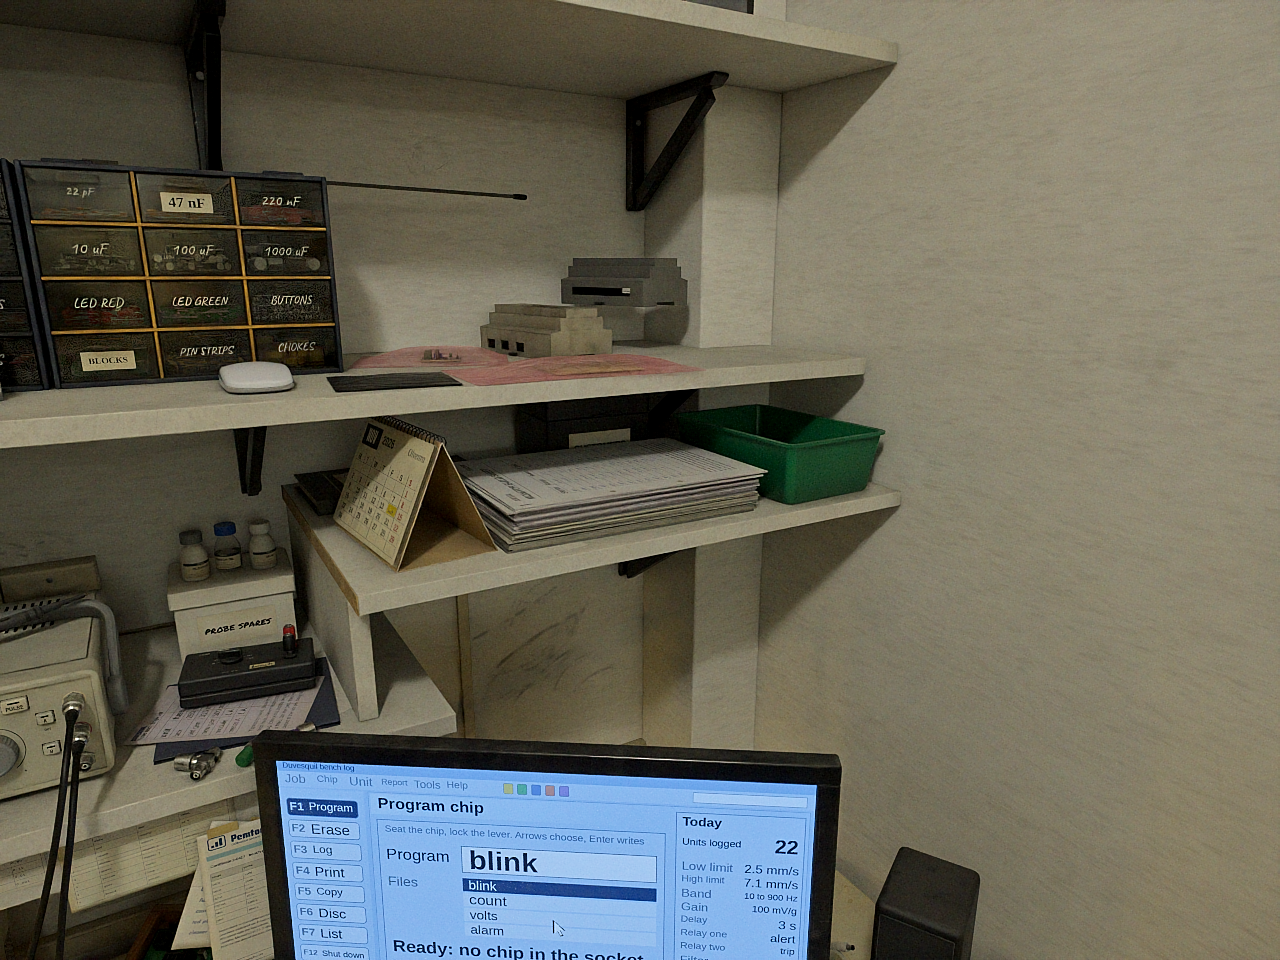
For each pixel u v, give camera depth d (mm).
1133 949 821
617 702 1362
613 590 1306
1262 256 650
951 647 967
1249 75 642
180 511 959
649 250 1184
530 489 824
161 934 917
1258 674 692
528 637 1244
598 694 1337
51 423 588
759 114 1072
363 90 959
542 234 1112
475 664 1207
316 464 1026
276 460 1001
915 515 987
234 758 706
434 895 683
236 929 733
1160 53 693
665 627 1288
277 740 661
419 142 1004
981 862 971
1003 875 946
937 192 900
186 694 766
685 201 1093
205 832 705
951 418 924
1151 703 773
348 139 962
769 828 648
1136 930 815
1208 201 677
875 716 1091
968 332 890
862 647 1095
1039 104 789
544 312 973
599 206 1146
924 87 897
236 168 911
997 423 874
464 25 781
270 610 899
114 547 932
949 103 873
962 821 987
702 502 870
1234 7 644
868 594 1072
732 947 674
